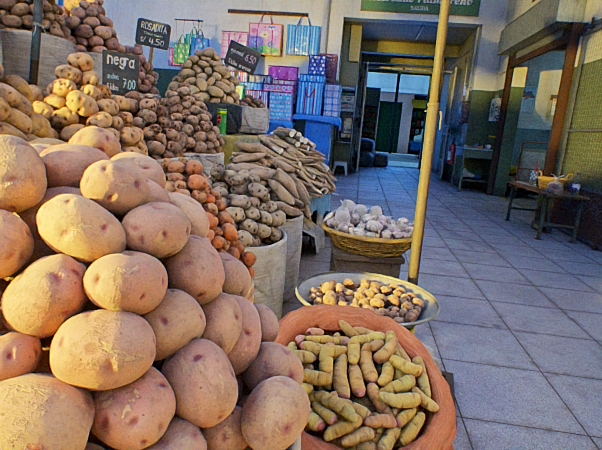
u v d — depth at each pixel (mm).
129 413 388
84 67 1529
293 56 8580
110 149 602
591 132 4635
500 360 1908
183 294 473
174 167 1257
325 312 1073
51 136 1413
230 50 3476
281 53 8598
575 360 1962
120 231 437
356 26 8890
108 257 415
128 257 421
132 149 1563
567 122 5040
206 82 3236
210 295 501
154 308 441
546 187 4525
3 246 397
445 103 10978
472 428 1442
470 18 8058
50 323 395
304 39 8336
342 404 814
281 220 1783
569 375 1828
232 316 512
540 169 7441
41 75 2074
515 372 1818
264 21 8524
